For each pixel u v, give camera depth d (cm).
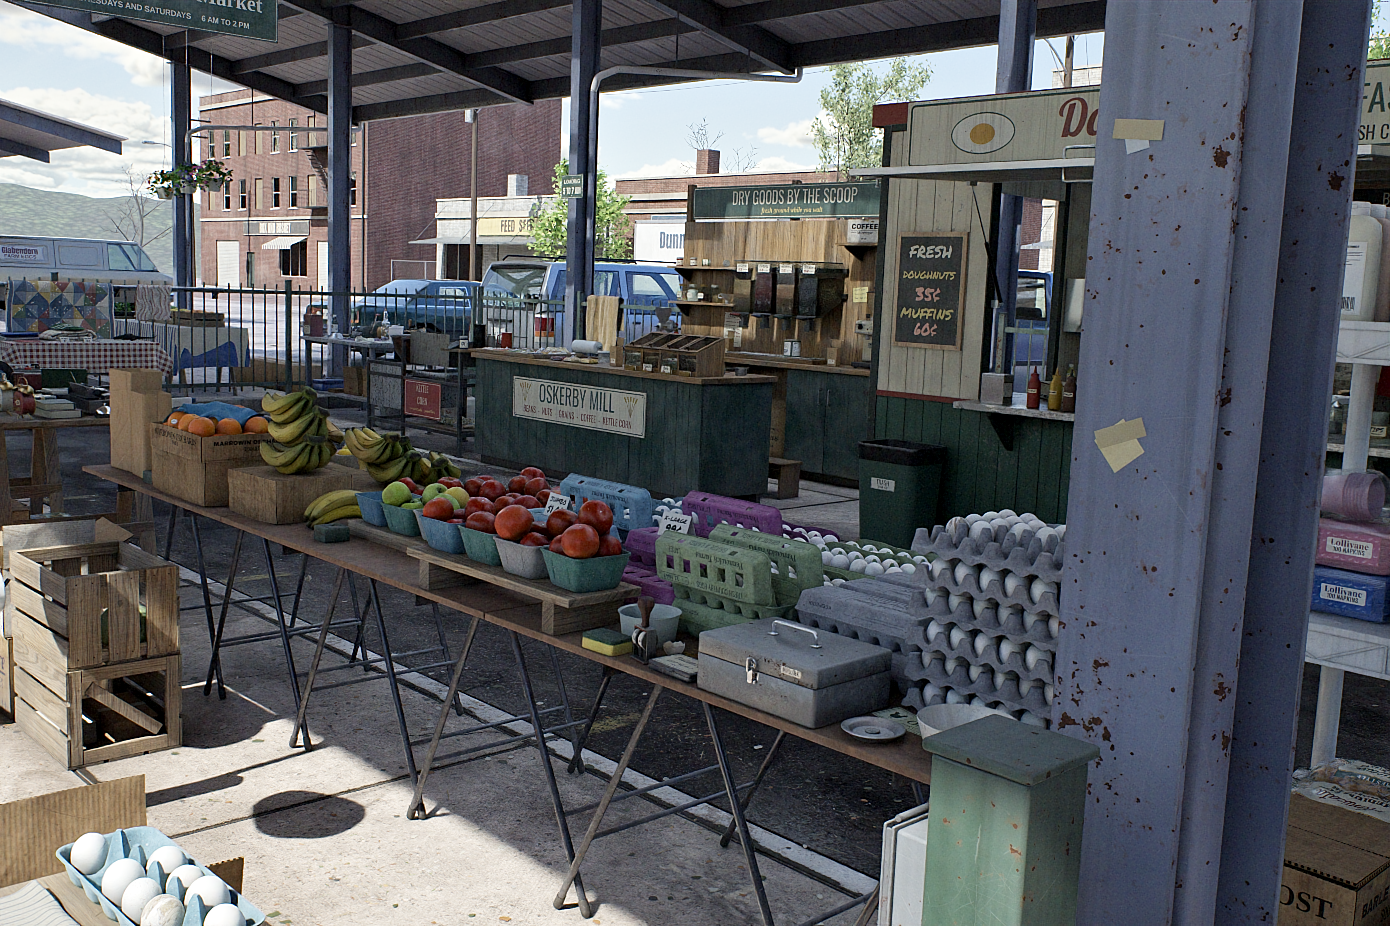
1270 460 140.5
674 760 401.4
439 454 411.1
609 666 254.2
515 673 483.1
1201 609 123.5
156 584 385.8
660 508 333.7
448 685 466.2
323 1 1680.3
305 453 368.6
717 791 378.2
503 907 303.7
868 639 237.4
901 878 120.1
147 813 347.6
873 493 685.1
